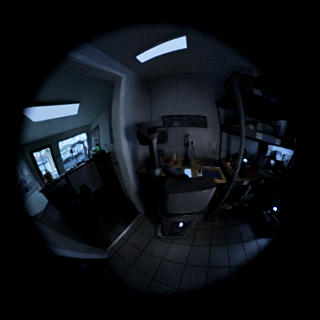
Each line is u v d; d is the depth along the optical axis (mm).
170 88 775
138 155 944
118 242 428
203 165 758
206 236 402
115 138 686
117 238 497
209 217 614
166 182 277
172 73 555
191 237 497
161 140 352
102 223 690
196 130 920
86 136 2319
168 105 938
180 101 833
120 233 615
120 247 350
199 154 1023
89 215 722
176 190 229
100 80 354
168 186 254
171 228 341
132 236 609
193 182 250
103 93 761
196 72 380
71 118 750
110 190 1709
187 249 315
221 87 340
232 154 712
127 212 1111
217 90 419
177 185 252
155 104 1008
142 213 1099
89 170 1358
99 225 615
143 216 1048
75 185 1067
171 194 229
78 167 1005
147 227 818
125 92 535
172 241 515
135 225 842
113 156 1961
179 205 244
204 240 352
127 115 681
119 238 509
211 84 411
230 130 419
